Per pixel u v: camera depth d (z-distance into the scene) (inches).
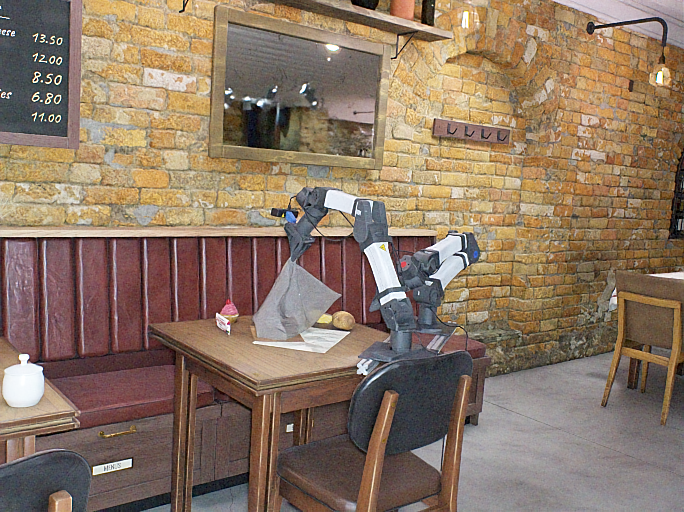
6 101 97.68
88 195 108.92
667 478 122.42
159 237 111.79
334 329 92.91
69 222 107.88
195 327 88.67
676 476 123.57
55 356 101.18
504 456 127.44
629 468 125.76
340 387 78.94
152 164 114.92
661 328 153.41
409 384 65.78
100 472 91.49
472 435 137.04
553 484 116.73
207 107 119.51
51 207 105.81
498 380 177.24
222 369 74.15
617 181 208.34
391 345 76.45
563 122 186.85
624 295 157.02
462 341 140.06
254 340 83.95
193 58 116.95
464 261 95.30
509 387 171.69
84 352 103.79
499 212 181.42
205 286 116.63
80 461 41.74
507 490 113.22
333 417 116.58
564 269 196.16
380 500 68.93
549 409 156.55
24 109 99.31
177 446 88.97
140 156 113.46
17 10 97.00
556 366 195.32
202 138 120.15
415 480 73.53
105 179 110.13
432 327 89.94
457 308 176.02
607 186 205.41
